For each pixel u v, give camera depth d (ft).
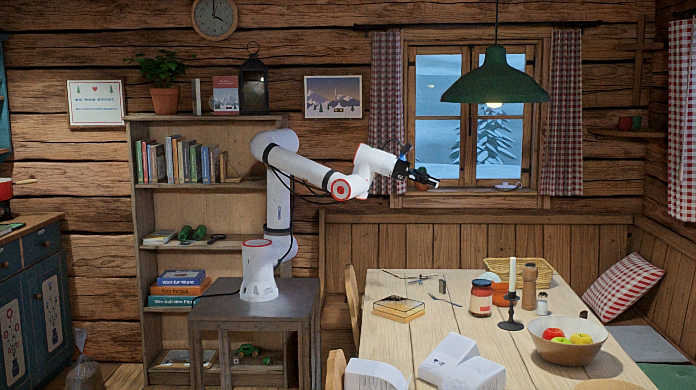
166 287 11.302
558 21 10.896
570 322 6.974
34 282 10.943
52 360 11.536
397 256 11.573
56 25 11.399
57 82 11.581
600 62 11.240
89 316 12.329
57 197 11.976
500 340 7.159
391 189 11.242
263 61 11.301
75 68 11.794
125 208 11.917
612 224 11.312
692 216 8.872
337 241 11.619
